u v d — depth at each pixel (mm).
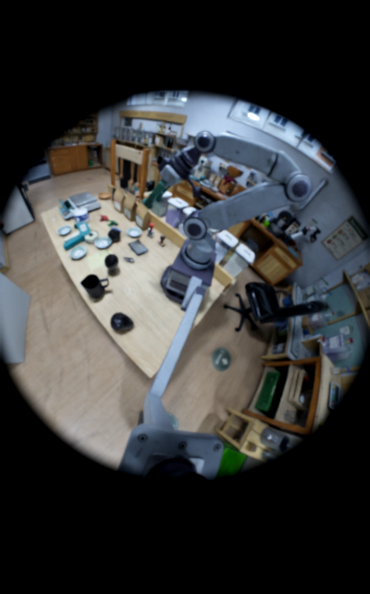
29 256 1199
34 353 780
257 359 1489
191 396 1071
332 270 1770
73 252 560
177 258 469
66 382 789
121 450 628
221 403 1093
